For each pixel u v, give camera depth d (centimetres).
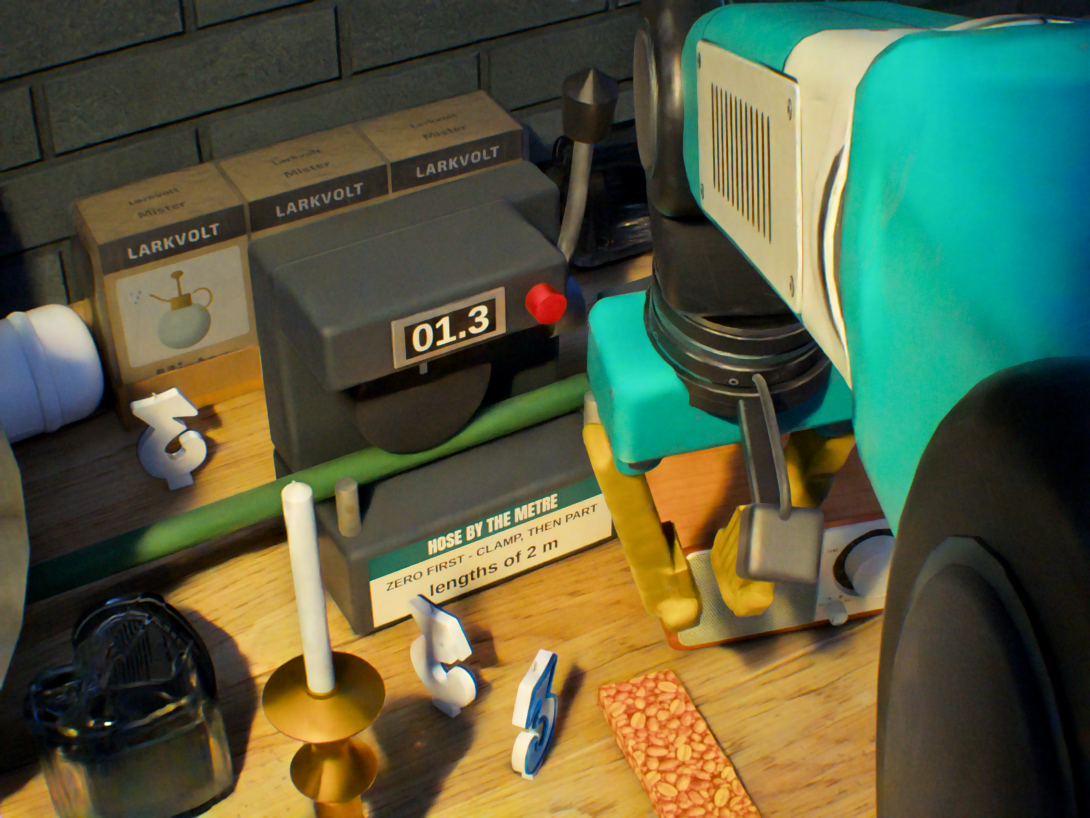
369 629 94.4
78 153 114.4
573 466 96.6
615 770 87.5
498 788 86.7
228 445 107.7
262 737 89.1
